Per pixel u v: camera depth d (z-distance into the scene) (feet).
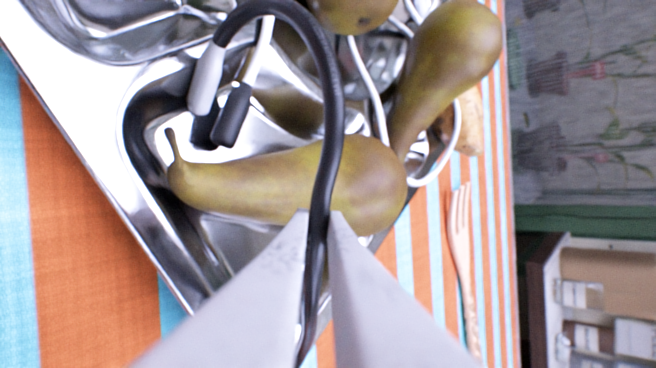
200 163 0.496
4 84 0.392
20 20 0.349
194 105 0.503
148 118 0.488
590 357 3.391
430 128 1.178
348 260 0.239
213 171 0.496
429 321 0.166
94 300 0.451
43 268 0.413
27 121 0.406
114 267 0.470
